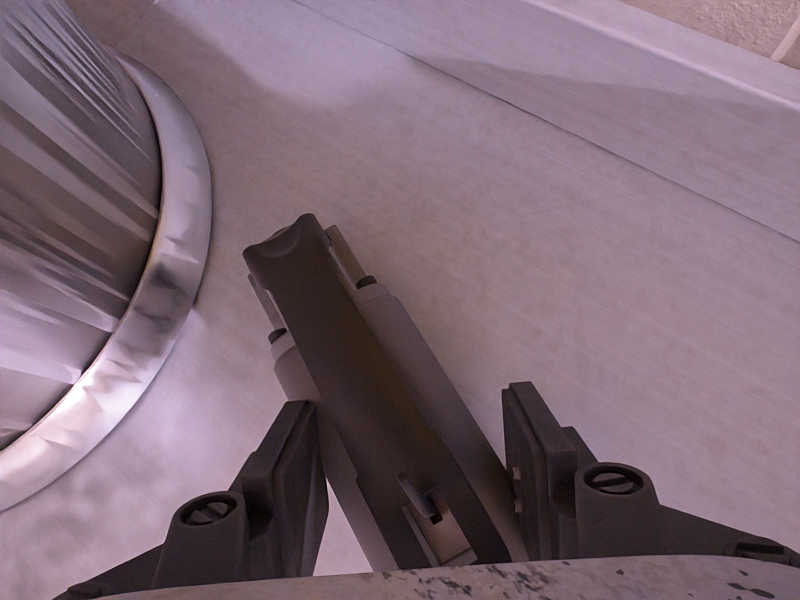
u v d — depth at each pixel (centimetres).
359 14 21.7
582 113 18.6
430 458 12.0
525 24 16.8
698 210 18.3
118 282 17.3
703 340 16.9
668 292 17.5
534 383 17.2
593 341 17.4
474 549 11.1
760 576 5.7
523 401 12.0
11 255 13.6
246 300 19.7
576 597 5.5
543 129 20.1
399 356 13.9
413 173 20.3
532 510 10.5
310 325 13.9
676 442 16.1
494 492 12.6
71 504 18.2
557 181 19.4
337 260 16.4
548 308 18.0
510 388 13.2
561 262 18.4
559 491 9.7
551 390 17.1
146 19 25.0
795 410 15.9
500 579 6.0
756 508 15.3
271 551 9.6
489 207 19.4
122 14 25.4
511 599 5.6
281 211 20.7
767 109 14.1
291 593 6.1
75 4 26.1
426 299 18.7
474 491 11.7
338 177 20.8
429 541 12.5
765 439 15.8
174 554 8.2
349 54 22.6
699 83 14.7
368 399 12.8
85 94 15.8
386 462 12.1
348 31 23.0
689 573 5.8
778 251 17.4
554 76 17.9
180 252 19.3
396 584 6.0
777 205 16.6
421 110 21.2
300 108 22.1
